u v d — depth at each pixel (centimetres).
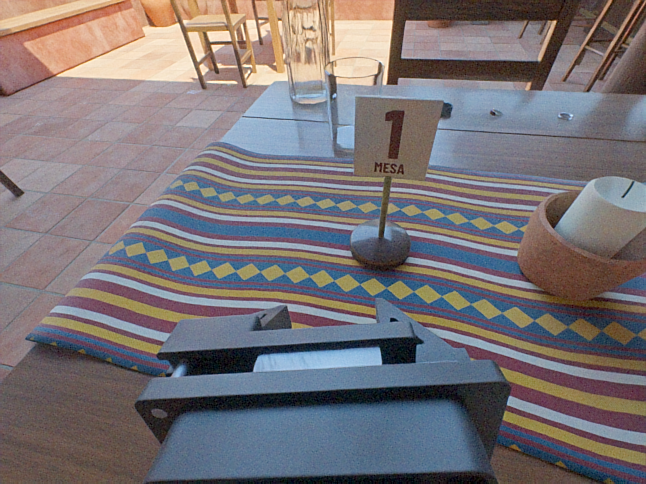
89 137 205.8
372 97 18.2
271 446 7.0
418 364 8.2
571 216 21.6
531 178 34.9
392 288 25.4
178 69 296.8
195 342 9.9
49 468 17.9
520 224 30.0
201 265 28.0
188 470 6.8
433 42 324.7
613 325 22.4
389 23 389.9
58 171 177.7
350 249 28.3
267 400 8.1
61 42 298.8
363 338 9.3
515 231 29.3
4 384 21.3
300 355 9.2
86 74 297.6
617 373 20.1
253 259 28.2
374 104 18.5
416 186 34.7
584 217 20.5
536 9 66.7
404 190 34.3
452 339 22.1
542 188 33.5
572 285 22.0
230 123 211.7
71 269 125.4
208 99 242.6
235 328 10.3
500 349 21.5
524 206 31.7
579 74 247.2
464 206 32.1
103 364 22.0
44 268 126.3
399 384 7.7
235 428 7.5
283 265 27.6
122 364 21.8
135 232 30.3
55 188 165.9
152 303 25.3
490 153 39.0
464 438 6.7
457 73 78.2
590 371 20.3
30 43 274.4
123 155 187.4
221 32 392.3
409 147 20.1
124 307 24.9
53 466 17.9
